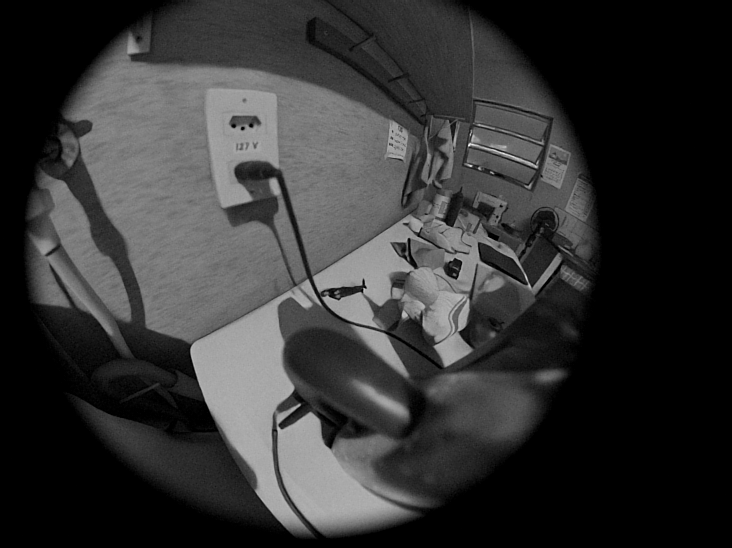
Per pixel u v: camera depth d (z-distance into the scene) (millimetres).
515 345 52
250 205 206
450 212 602
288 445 103
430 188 1035
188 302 194
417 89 333
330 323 254
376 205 466
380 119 300
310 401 126
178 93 85
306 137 212
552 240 534
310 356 57
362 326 241
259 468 75
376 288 320
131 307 130
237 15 61
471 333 183
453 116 439
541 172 554
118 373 86
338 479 68
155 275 147
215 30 63
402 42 148
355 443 59
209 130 102
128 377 133
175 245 155
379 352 205
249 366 185
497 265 341
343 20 116
